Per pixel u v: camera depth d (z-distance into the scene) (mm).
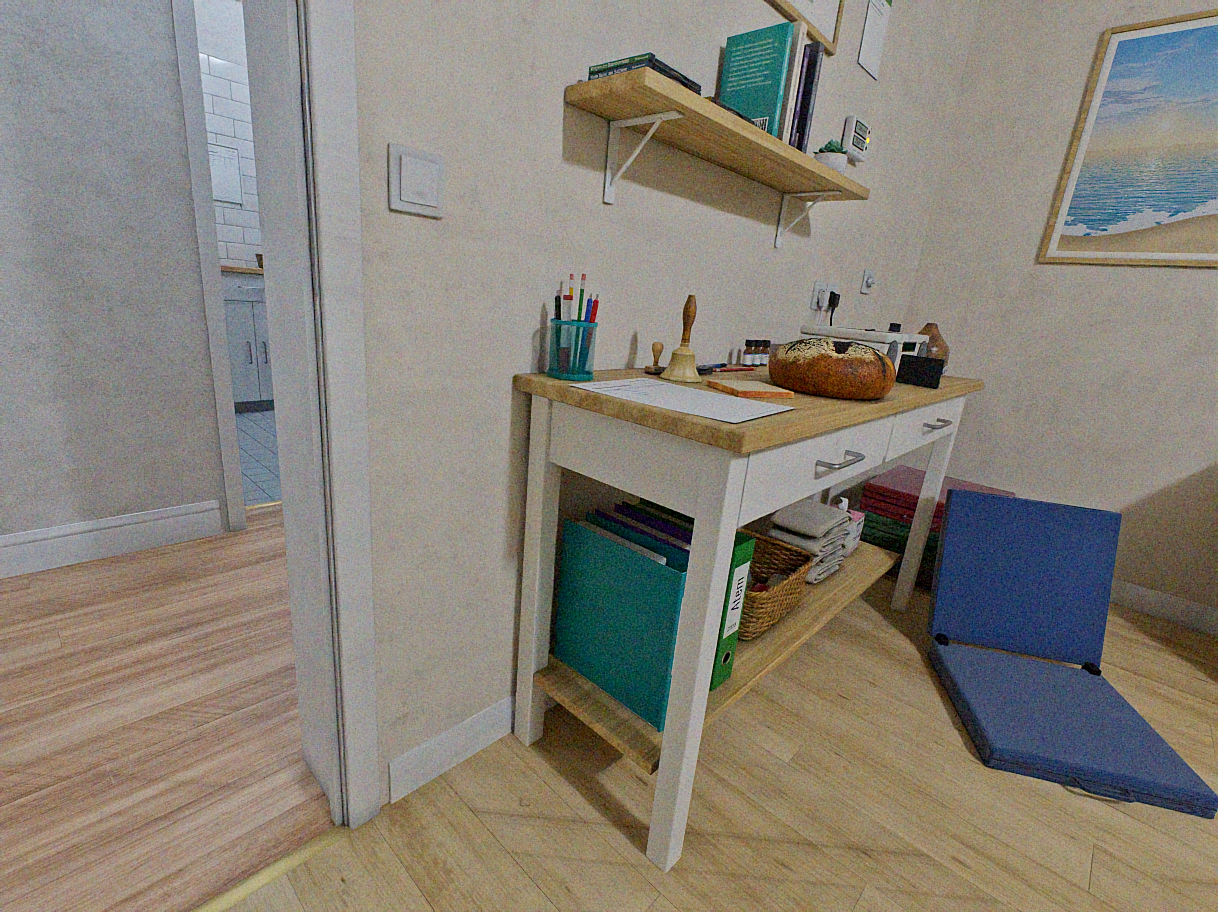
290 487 916
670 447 824
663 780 924
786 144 1110
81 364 1616
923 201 2228
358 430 800
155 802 997
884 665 1590
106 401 1676
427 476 918
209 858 913
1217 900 1001
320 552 834
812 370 1030
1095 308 2017
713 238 1305
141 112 1570
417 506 919
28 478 1598
